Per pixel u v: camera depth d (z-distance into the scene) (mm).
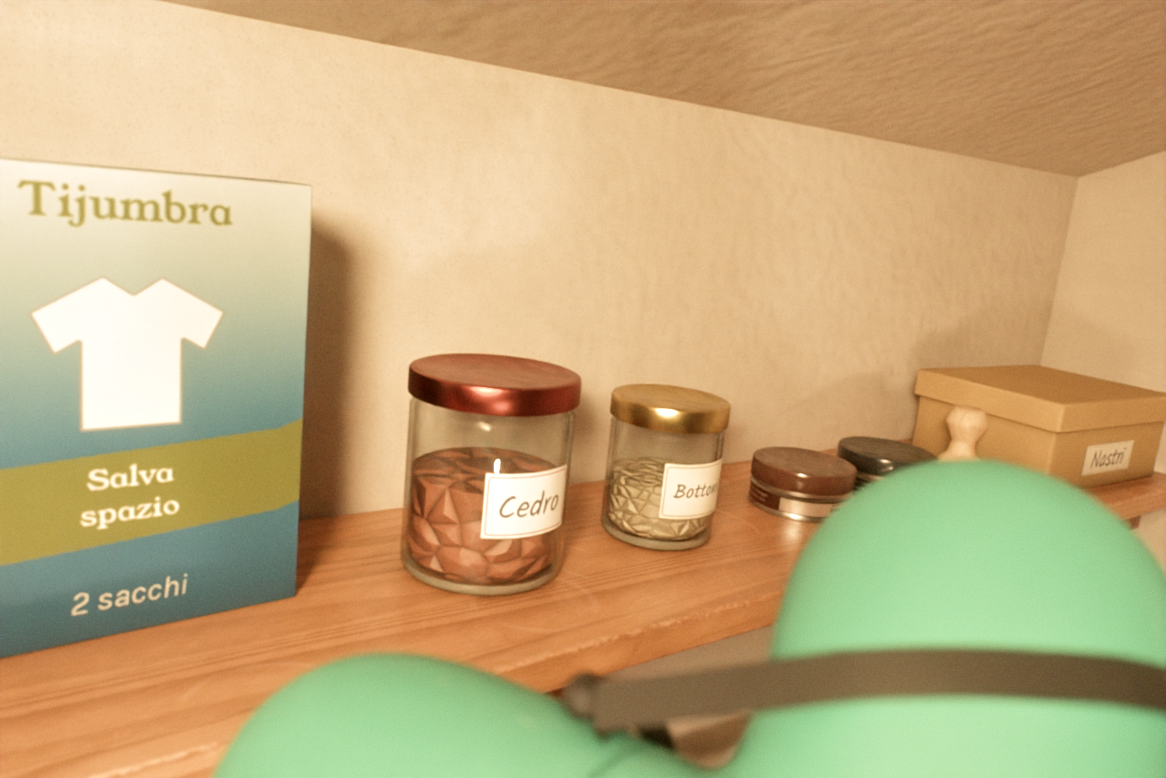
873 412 869
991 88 695
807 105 685
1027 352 1020
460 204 562
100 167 351
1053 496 173
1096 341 995
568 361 638
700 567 532
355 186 519
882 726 141
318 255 515
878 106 705
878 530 174
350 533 530
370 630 420
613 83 602
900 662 146
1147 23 607
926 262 868
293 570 440
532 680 411
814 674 149
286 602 438
